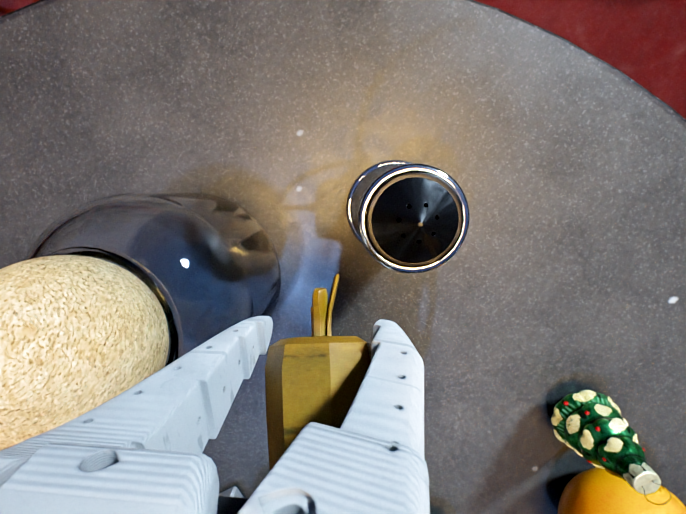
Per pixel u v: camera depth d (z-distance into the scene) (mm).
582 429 193
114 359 102
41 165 220
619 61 1088
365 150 204
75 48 206
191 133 210
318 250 217
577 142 196
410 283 216
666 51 1074
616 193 199
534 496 235
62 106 212
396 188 124
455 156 201
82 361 96
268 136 207
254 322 108
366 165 206
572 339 215
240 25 197
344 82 199
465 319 218
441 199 122
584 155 197
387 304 219
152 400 73
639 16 1063
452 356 222
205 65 202
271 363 102
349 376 95
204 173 213
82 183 220
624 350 214
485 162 201
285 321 226
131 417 68
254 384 235
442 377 225
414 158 203
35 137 217
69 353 94
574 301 211
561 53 189
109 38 204
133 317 109
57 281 101
